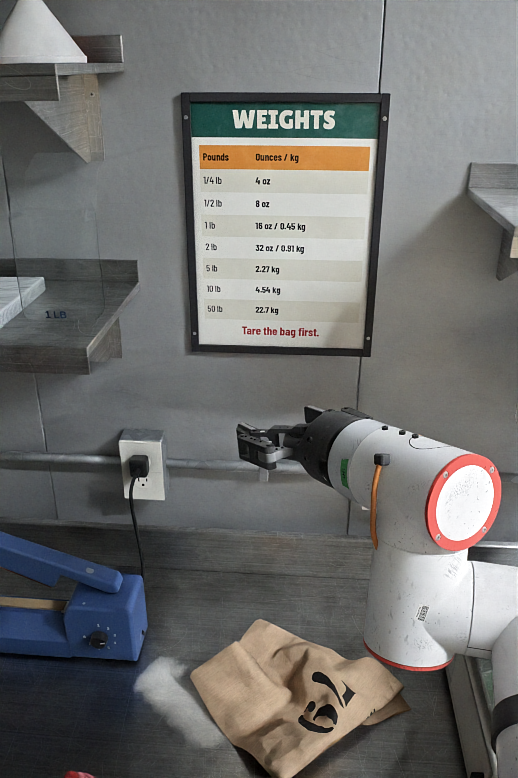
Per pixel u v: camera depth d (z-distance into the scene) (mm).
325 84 899
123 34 892
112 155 963
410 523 537
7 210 1010
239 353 1083
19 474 1223
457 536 531
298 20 868
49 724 948
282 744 876
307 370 1086
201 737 930
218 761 898
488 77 879
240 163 949
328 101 900
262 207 974
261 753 876
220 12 871
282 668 1032
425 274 1002
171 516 1236
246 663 976
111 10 880
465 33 858
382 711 965
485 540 1204
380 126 908
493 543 1171
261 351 1068
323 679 957
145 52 900
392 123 914
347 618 1134
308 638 1095
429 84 889
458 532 530
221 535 1201
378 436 592
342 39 874
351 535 1193
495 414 1093
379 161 928
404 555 542
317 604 1164
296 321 1046
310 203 966
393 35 867
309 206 968
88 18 886
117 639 1022
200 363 1096
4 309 865
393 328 1043
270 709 964
